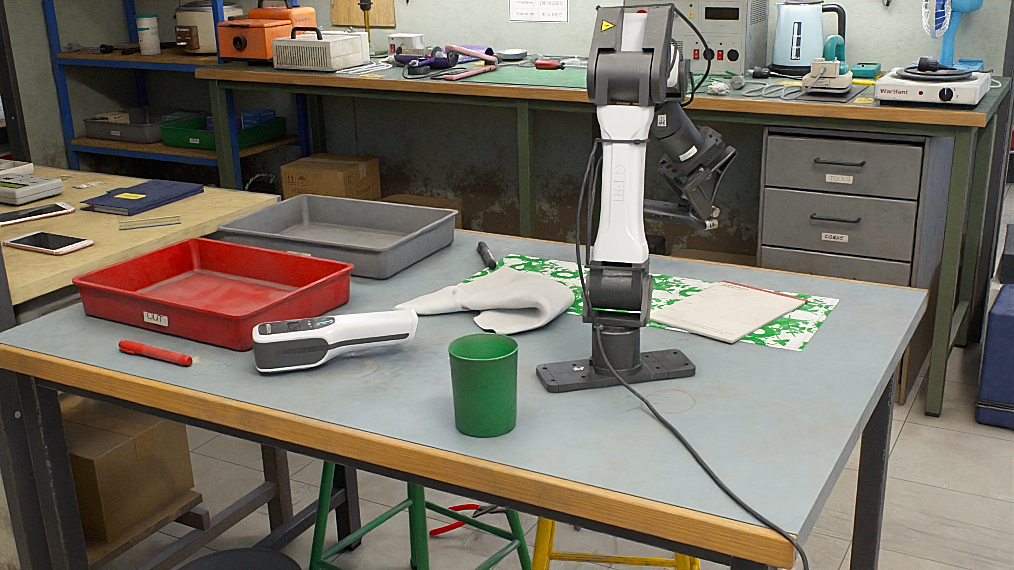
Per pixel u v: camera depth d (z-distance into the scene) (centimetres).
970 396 307.5
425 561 185.9
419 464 123.3
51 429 163.8
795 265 303.9
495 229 420.3
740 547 106.1
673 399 133.6
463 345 128.3
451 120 414.8
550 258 189.1
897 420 294.5
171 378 143.8
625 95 132.9
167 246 181.1
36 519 177.9
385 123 430.1
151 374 145.2
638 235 135.3
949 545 236.8
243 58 384.0
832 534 242.2
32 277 173.6
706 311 160.2
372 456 126.5
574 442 123.5
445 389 138.2
